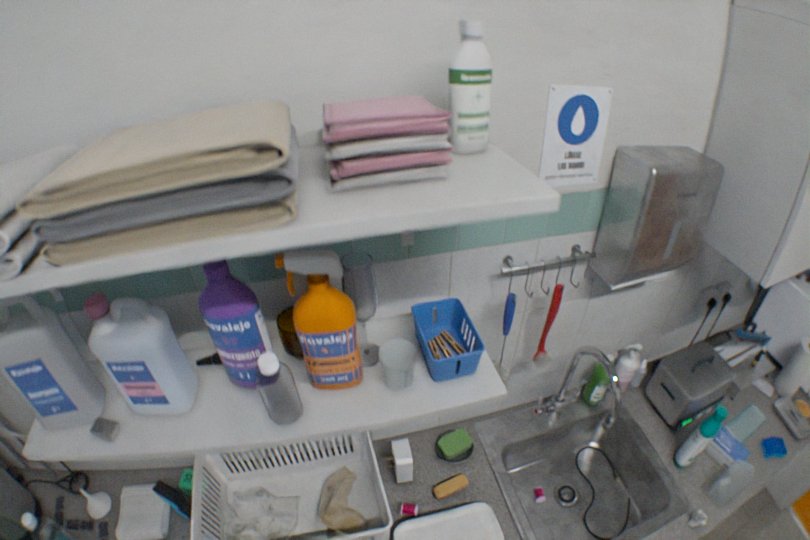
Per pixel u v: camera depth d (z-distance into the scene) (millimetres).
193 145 331
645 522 802
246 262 686
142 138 383
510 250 812
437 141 438
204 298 570
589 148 712
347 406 649
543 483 1103
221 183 348
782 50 489
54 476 882
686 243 770
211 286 561
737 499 780
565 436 1132
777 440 869
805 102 476
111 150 359
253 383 666
